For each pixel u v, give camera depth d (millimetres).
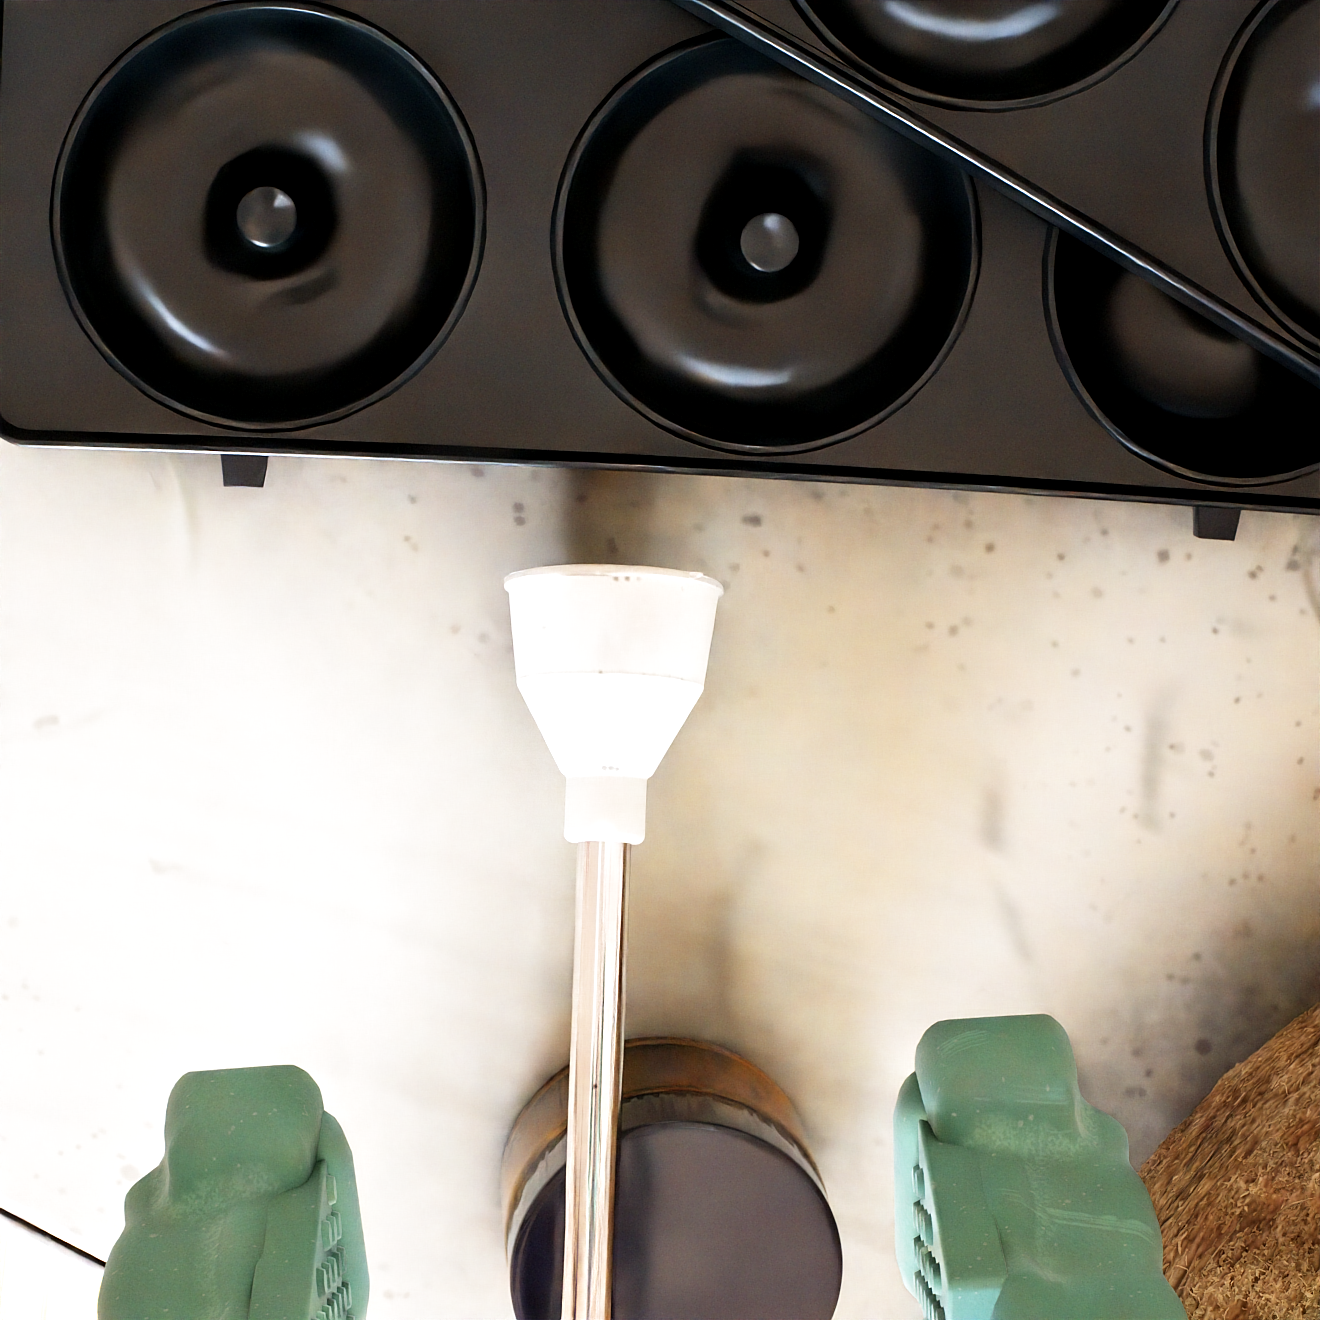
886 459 384
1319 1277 359
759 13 344
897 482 382
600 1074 383
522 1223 394
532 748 413
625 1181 392
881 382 390
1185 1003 431
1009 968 427
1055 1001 429
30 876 415
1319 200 368
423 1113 429
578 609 377
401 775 413
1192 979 430
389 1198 433
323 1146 260
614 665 376
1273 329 359
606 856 385
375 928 420
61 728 408
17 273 370
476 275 373
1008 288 378
